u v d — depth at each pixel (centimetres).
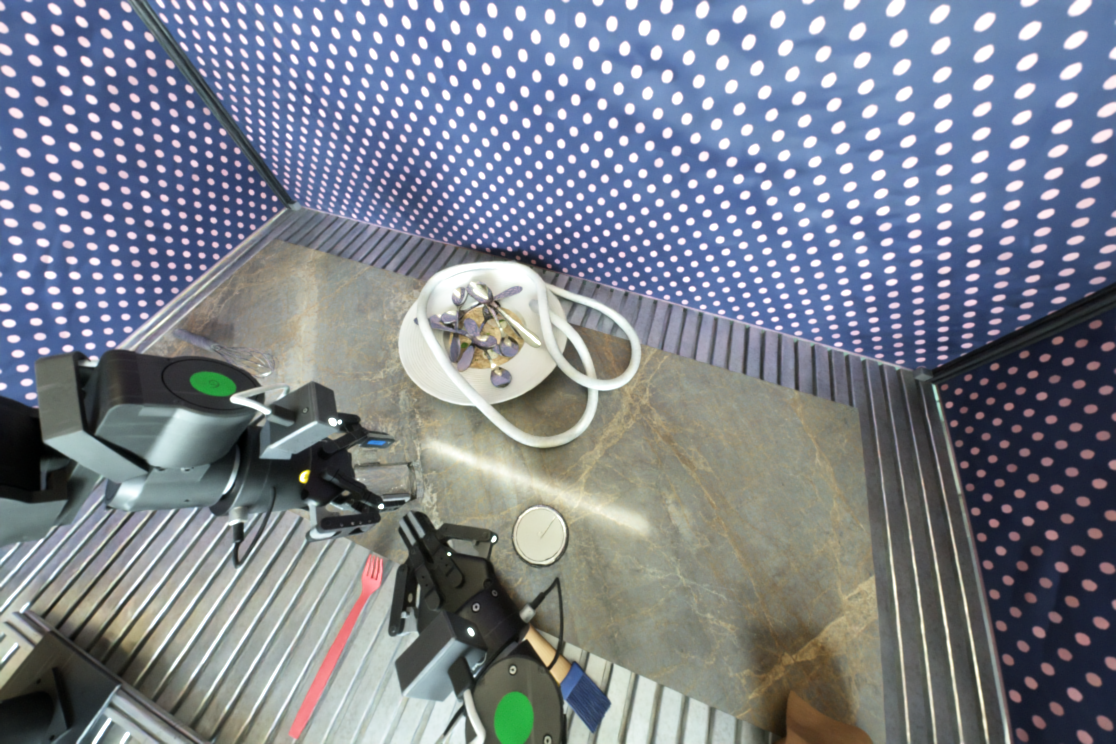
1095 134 27.4
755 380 56.2
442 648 19.0
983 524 42.9
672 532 44.4
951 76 28.3
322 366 57.6
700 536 44.2
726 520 45.2
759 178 41.2
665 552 43.2
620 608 40.2
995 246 37.6
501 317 59.3
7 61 40.0
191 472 21.0
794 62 31.5
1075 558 33.5
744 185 42.6
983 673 36.6
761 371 58.4
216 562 42.7
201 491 22.1
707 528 44.7
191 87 57.9
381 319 62.8
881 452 50.0
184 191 61.9
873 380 56.4
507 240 66.4
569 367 50.8
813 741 31.0
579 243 60.6
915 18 26.4
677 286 60.9
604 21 34.0
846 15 27.7
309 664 38.0
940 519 45.1
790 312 56.6
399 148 56.6
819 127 34.9
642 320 62.9
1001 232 36.3
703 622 39.4
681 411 53.3
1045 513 37.2
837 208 40.8
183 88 57.0
